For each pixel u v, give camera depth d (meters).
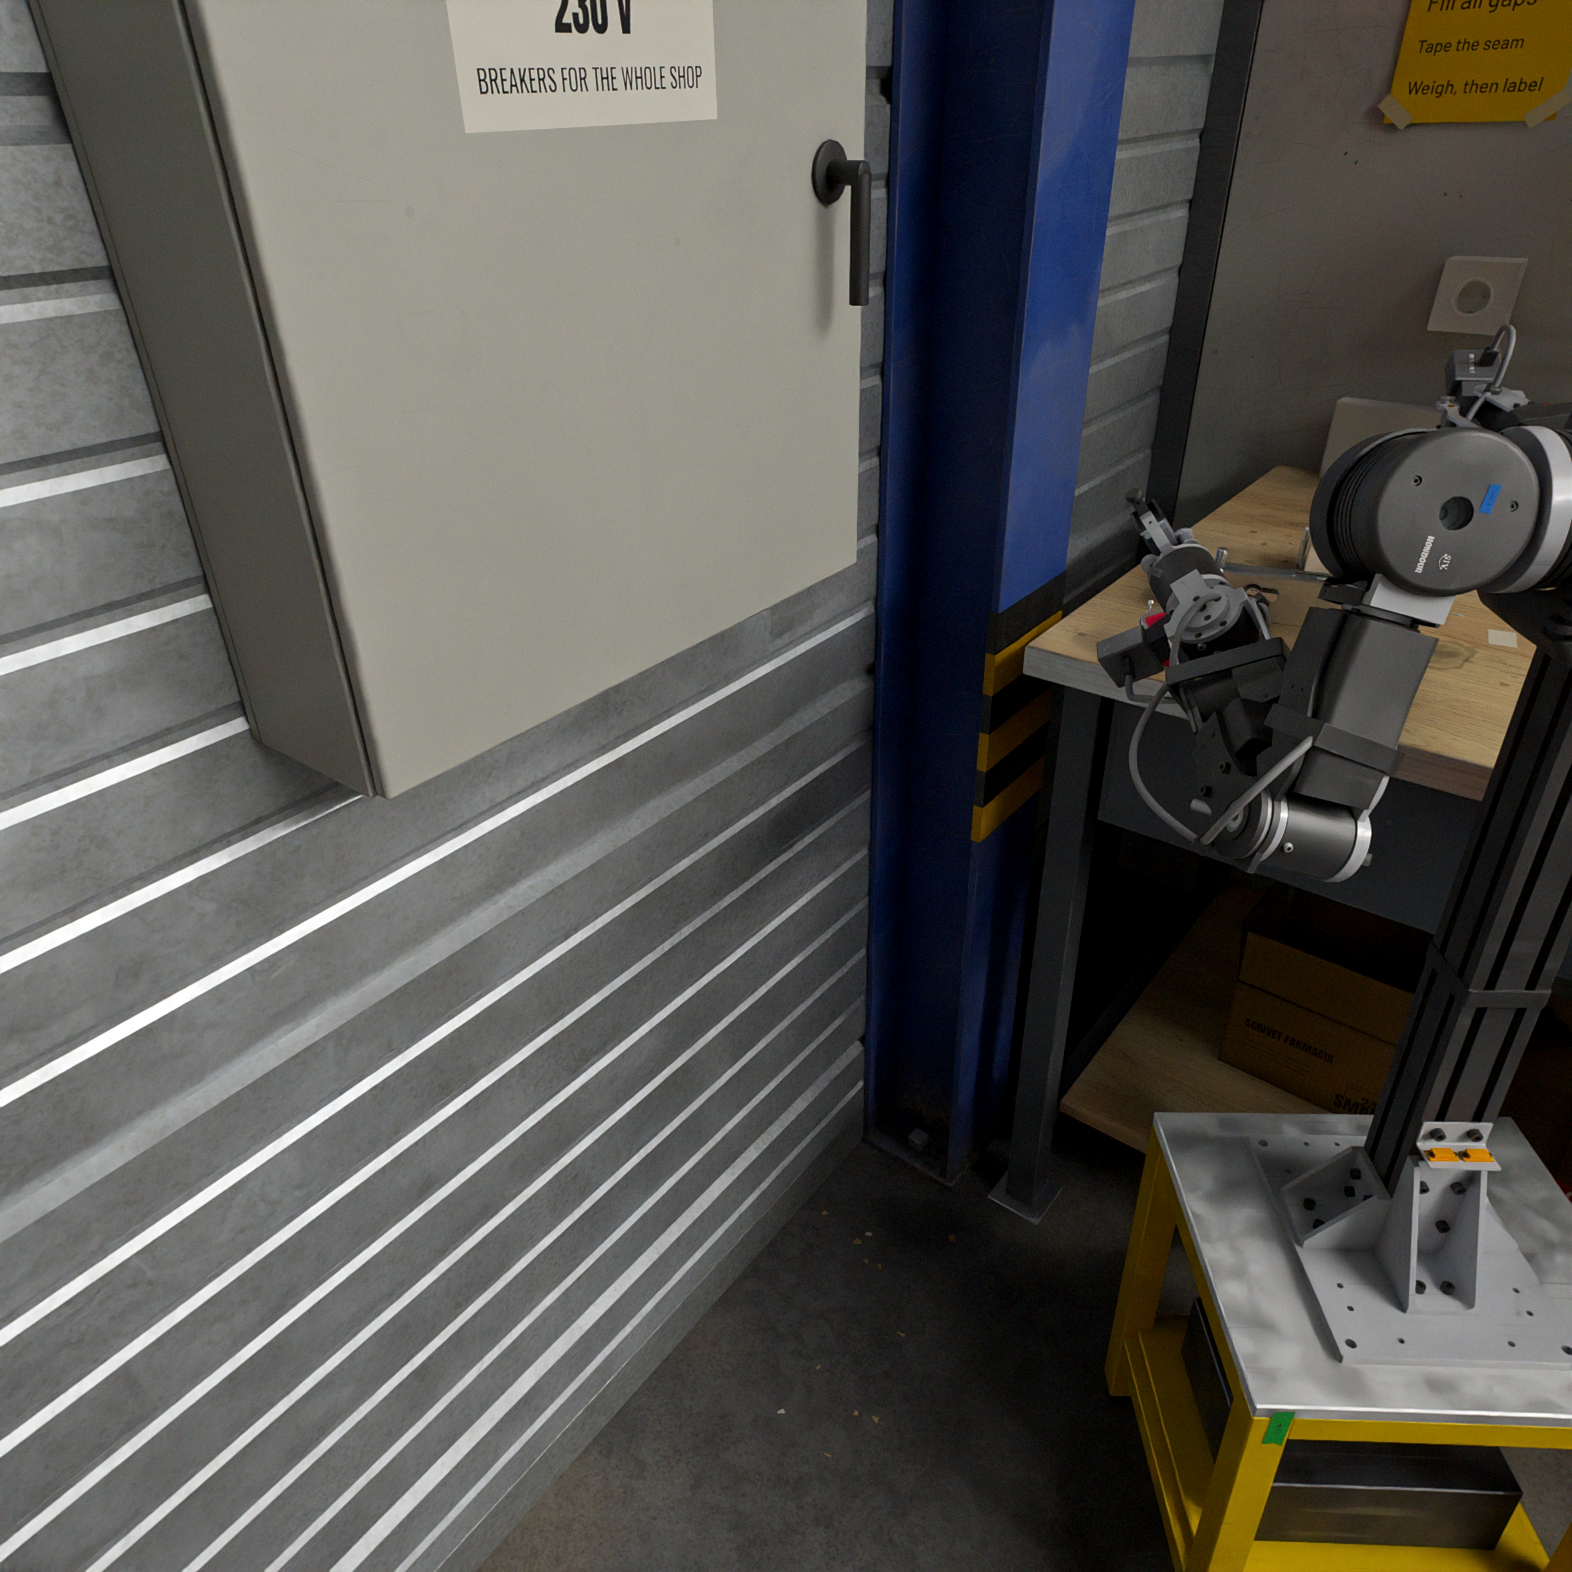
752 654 1.203
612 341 0.734
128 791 0.729
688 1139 1.404
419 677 0.695
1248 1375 1.002
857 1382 1.495
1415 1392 0.989
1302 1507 1.162
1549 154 1.463
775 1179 1.628
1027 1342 1.539
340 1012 0.926
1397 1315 1.037
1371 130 1.559
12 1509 0.828
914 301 1.218
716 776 1.229
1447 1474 1.152
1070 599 1.829
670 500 0.820
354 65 0.559
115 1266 0.829
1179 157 1.643
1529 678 0.852
